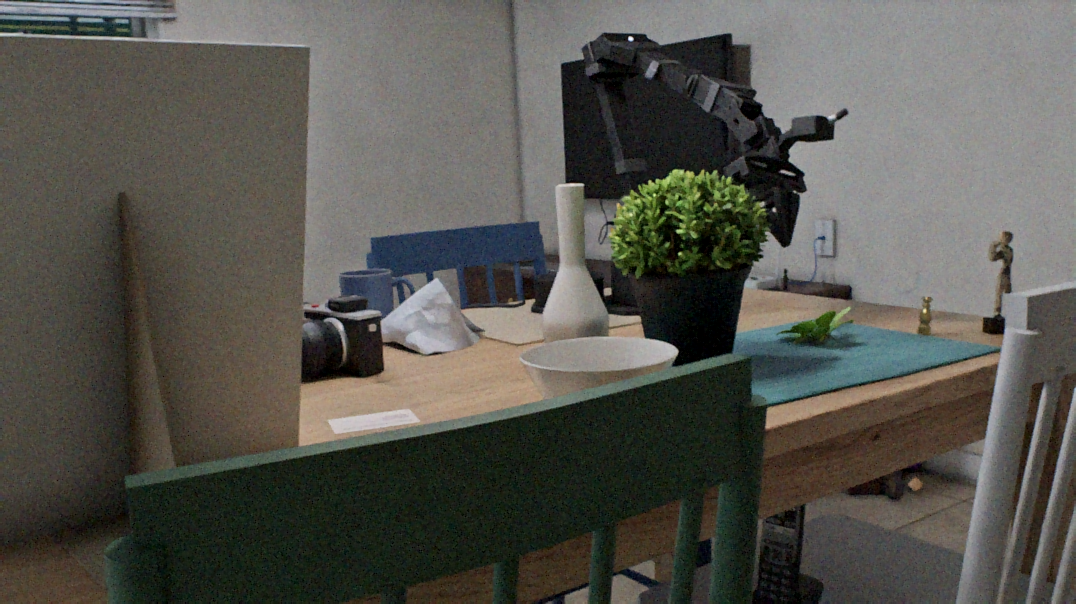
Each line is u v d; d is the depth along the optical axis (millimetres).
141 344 669
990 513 816
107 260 669
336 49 3975
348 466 456
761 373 1093
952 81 2683
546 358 975
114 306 683
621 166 1580
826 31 3010
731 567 630
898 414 998
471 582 764
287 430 815
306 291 4012
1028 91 2511
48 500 699
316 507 451
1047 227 2516
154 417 669
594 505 533
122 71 634
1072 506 1274
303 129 732
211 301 730
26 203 623
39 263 640
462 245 1851
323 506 453
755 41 3254
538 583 803
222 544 434
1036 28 2472
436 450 475
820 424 928
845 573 1240
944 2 2672
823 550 1313
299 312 784
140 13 3498
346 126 4035
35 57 598
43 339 658
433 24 4213
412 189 4240
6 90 594
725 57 3223
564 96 3997
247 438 791
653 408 555
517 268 1926
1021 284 2594
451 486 481
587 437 525
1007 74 2551
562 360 986
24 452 676
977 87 2625
